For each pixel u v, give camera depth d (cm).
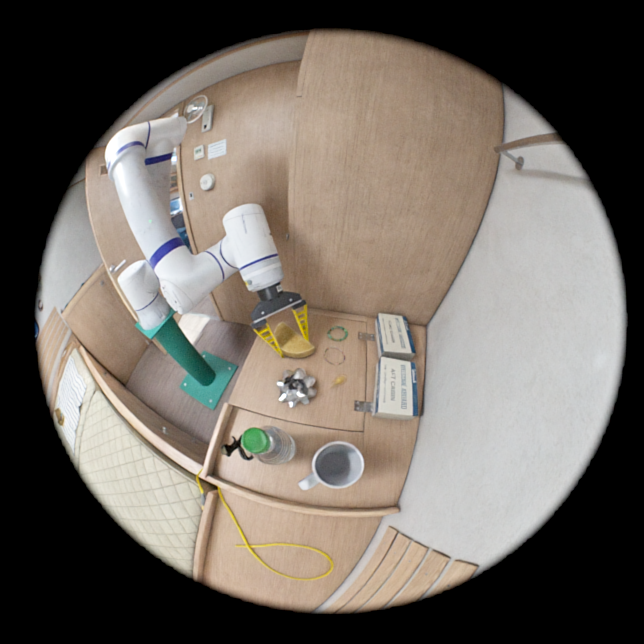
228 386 108.5
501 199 20.5
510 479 6.2
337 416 37.0
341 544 16.6
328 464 28.6
